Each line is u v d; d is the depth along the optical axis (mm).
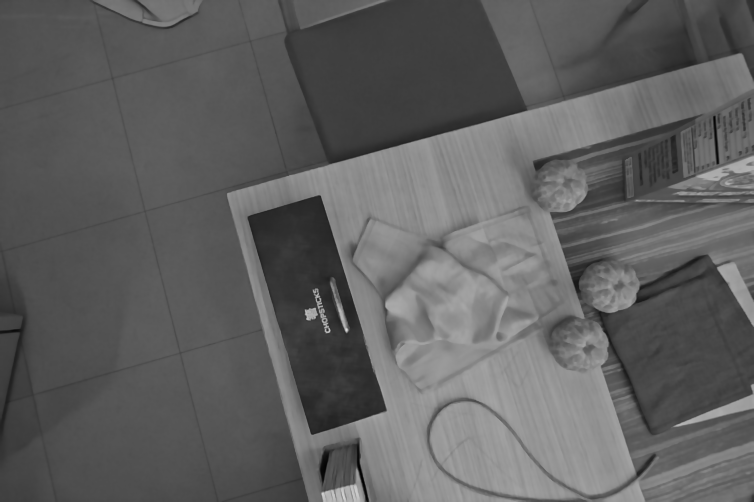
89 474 1235
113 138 1323
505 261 562
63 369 1261
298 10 1361
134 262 1289
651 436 547
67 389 1256
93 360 1263
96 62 1345
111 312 1276
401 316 548
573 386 553
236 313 1276
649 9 1363
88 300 1279
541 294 559
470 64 885
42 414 1249
